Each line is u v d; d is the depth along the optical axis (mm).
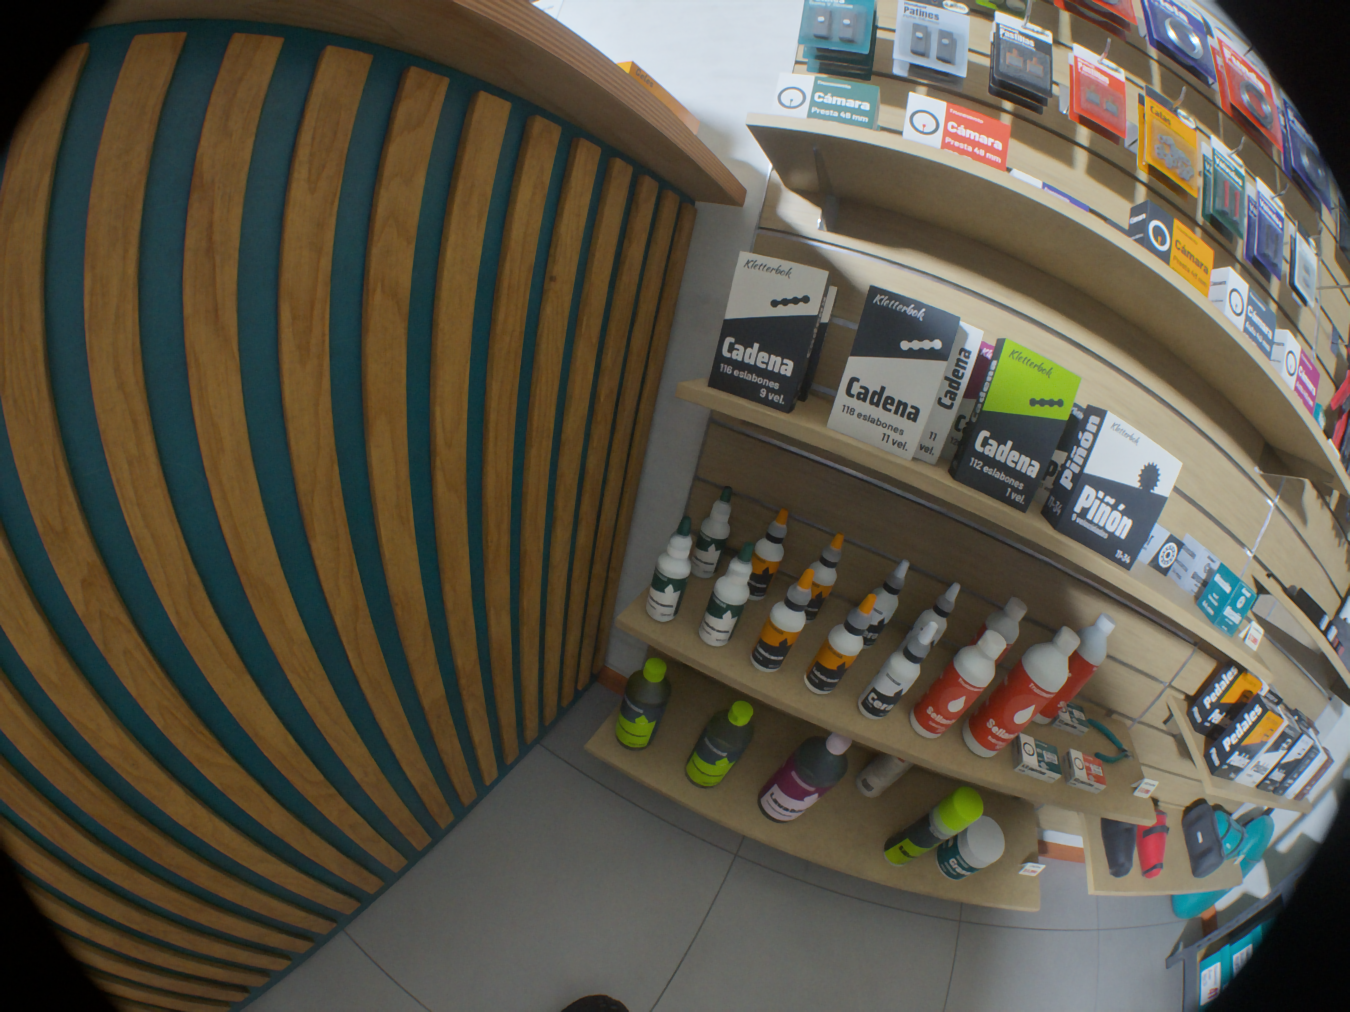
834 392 553
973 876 420
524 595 534
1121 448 236
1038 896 335
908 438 349
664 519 768
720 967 436
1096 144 213
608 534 700
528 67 178
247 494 179
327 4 59
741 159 489
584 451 557
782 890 589
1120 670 404
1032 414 283
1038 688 321
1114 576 251
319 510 235
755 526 669
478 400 356
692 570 636
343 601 274
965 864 405
